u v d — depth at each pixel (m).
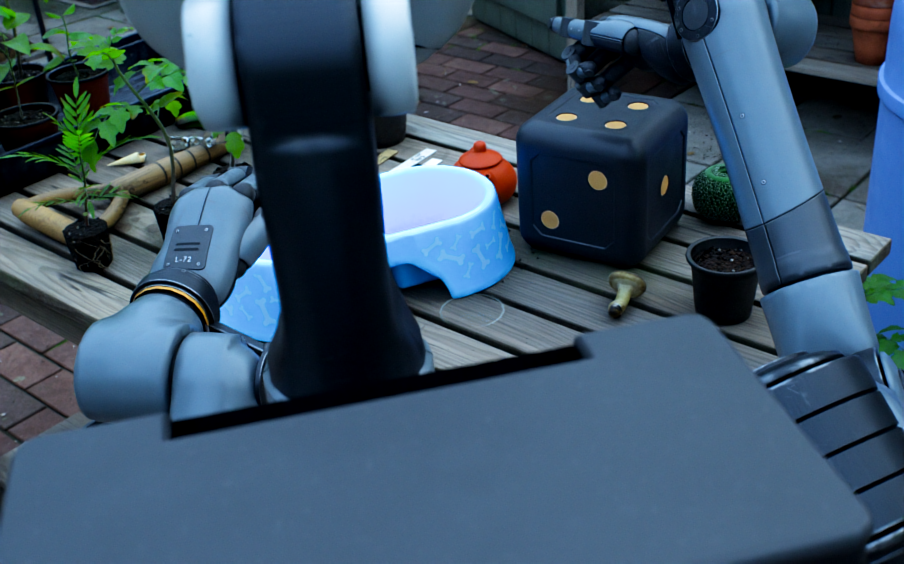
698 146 3.422
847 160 3.267
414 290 1.179
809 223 0.847
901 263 1.761
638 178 1.122
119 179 1.402
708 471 0.244
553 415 0.265
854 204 3.020
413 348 0.405
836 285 0.830
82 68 1.674
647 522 0.232
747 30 0.879
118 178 1.405
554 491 0.242
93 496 0.250
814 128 3.487
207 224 0.851
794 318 0.833
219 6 0.341
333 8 0.335
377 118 1.485
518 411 0.268
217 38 0.337
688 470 0.245
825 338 0.823
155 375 0.728
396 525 0.236
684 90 3.857
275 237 0.363
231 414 0.283
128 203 1.415
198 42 0.337
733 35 0.878
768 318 0.861
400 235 1.113
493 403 0.271
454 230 1.134
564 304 1.135
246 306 1.102
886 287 1.603
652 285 1.156
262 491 0.248
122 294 1.211
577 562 0.223
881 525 0.497
